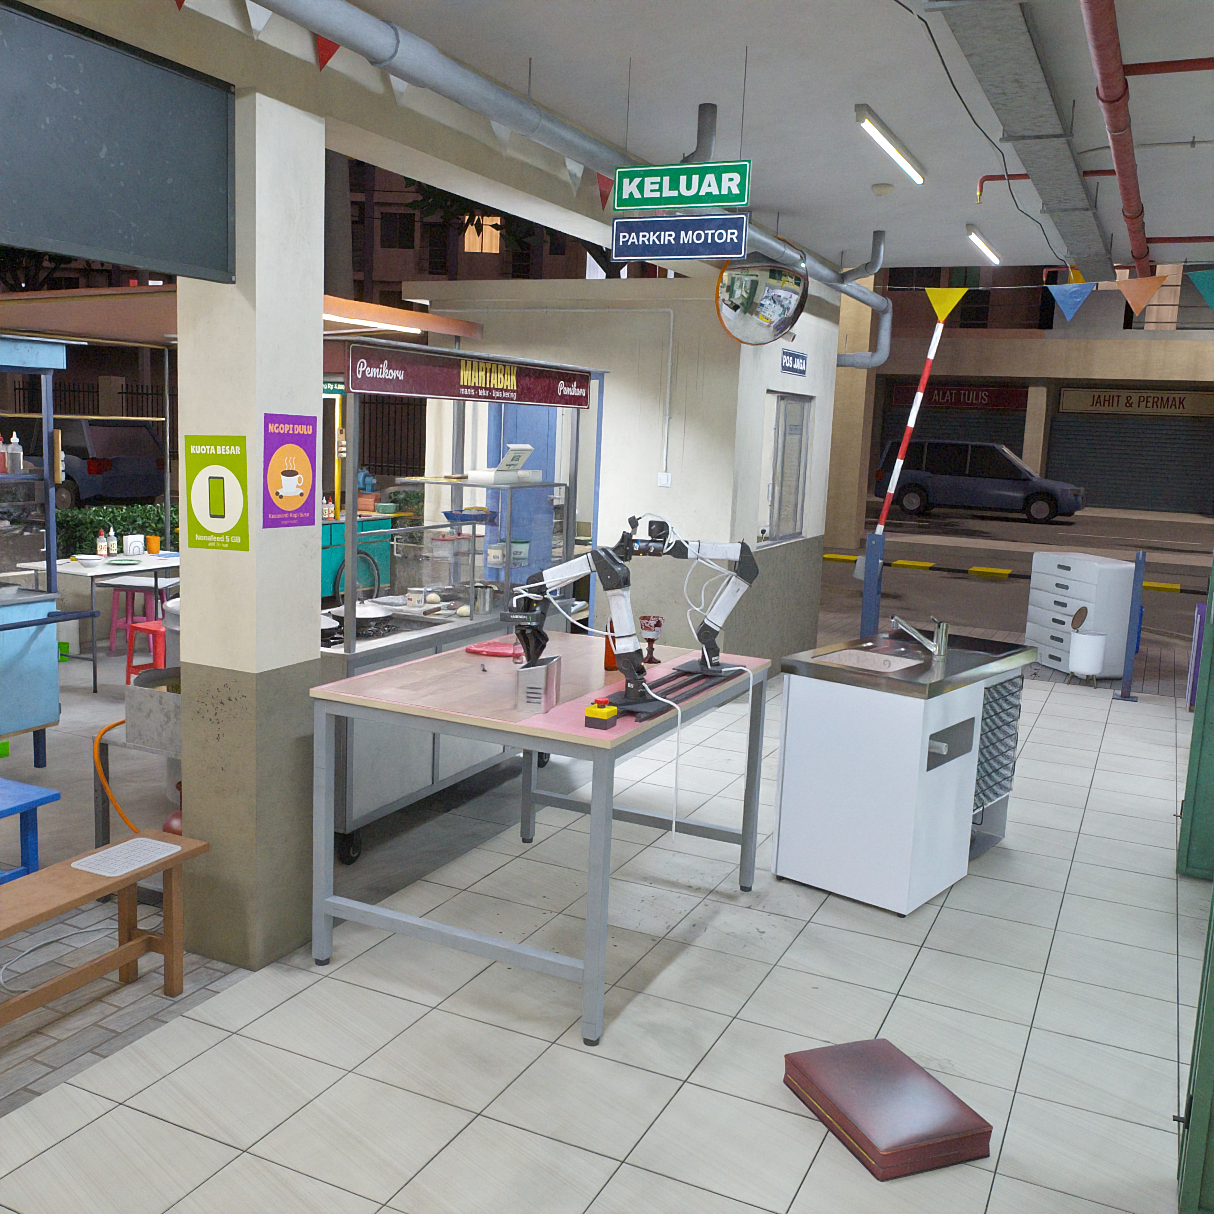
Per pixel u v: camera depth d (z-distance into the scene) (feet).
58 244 9.303
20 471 17.276
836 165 18.284
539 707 11.301
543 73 14.119
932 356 27.966
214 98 10.619
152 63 9.945
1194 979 12.883
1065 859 16.429
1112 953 13.450
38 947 12.457
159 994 11.568
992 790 16.041
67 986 10.694
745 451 24.271
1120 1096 10.500
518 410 26.703
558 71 14.011
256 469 11.358
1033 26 10.989
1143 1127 10.038
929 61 13.029
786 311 22.270
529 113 12.820
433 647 15.977
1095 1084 10.679
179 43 9.991
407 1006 11.542
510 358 16.260
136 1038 10.745
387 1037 10.950
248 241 11.078
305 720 12.407
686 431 24.062
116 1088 9.946
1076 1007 12.123
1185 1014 12.079
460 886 14.545
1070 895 15.128
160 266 10.243
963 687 14.588
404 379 14.569
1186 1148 8.917
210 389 11.479
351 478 13.954
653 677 13.146
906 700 13.861
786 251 21.358
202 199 10.613
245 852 11.971
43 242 9.180
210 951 12.340
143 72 9.887
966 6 10.096
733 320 21.958
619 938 13.274
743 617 25.261
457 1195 8.774
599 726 10.806
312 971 12.172
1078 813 18.494
